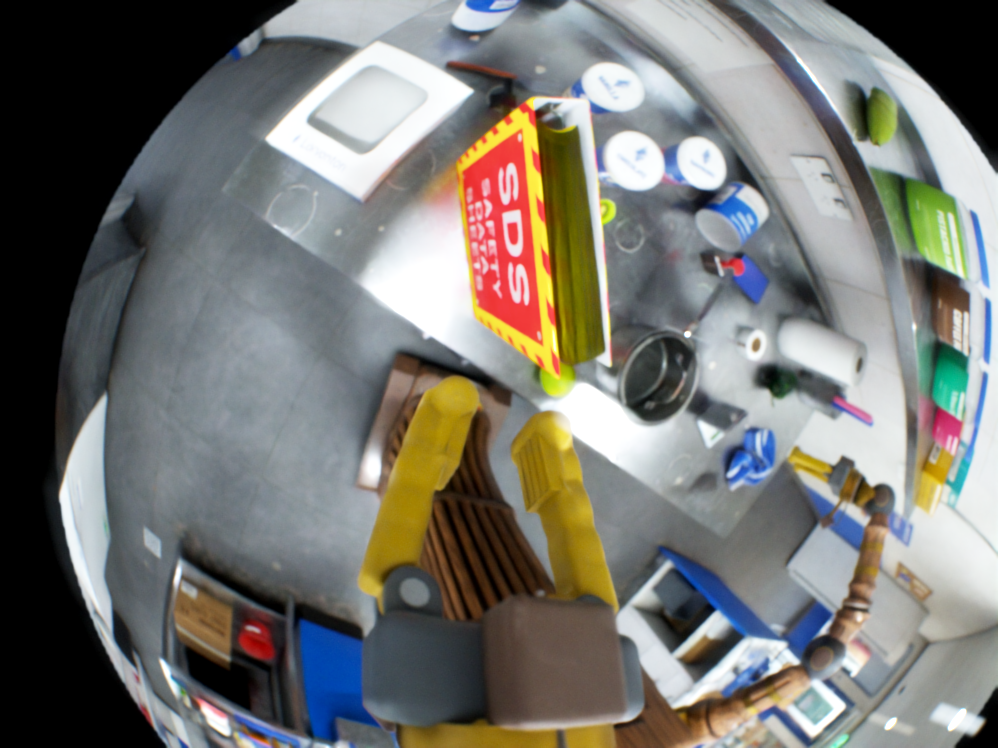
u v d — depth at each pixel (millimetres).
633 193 631
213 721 624
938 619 1902
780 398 941
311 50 575
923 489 601
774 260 823
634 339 671
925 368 358
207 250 891
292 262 1118
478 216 463
